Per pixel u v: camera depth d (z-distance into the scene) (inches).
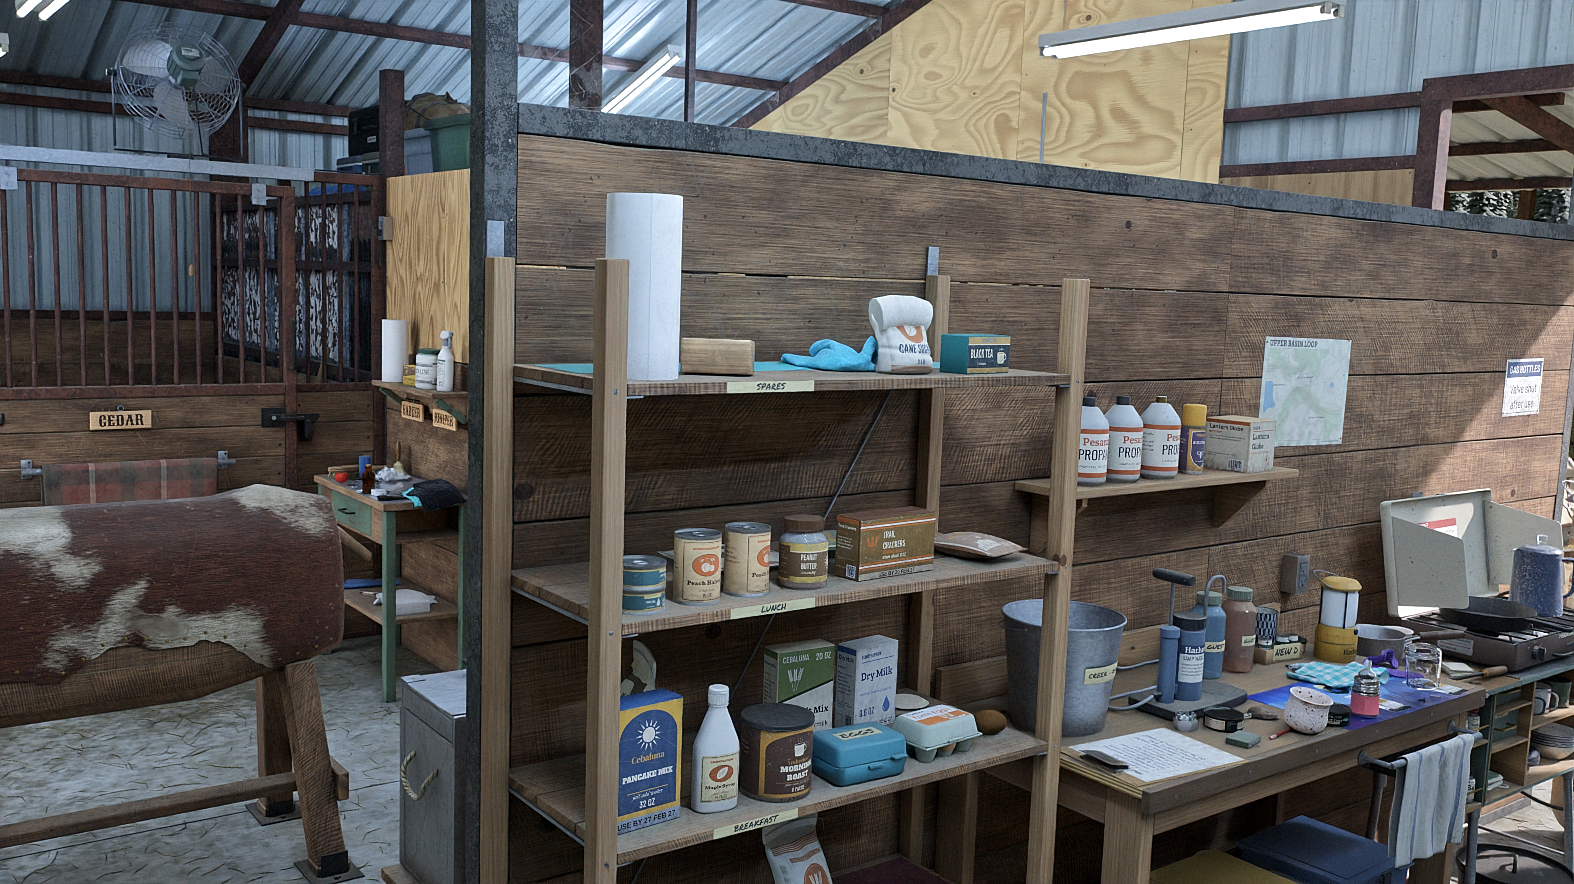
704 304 99.52
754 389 82.67
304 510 160.07
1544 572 155.58
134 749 197.03
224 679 153.95
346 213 277.71
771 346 103.66
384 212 253.50
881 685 105.19
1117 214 125.65
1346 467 154.55
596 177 92.93
